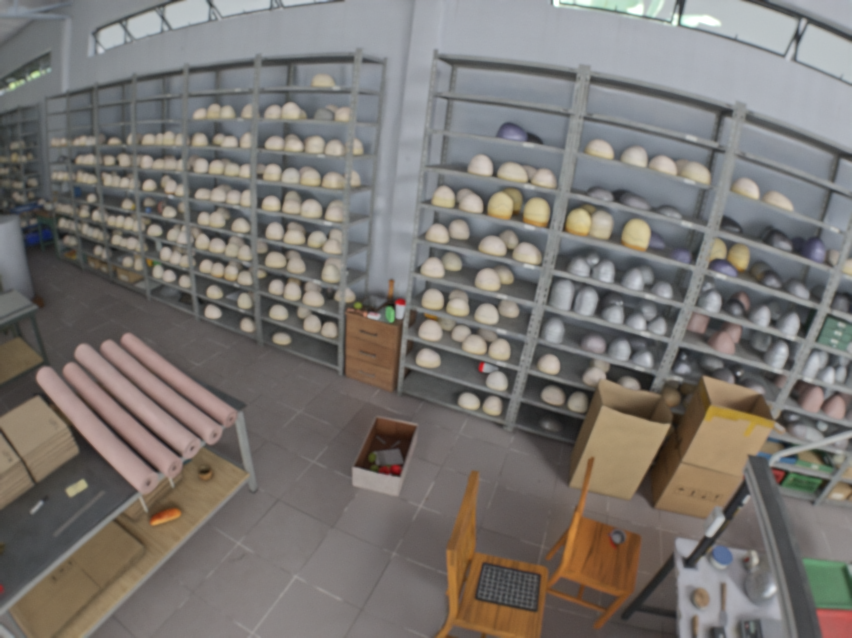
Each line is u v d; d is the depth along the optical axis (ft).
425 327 11.273
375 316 11.570
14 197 19.950
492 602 5.343
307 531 7.648
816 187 7.704
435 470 9.740
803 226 8.177
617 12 8.779
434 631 6.050
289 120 10.312
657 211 8.258
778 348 7.988
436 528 8.174
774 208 7.014
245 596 6.062
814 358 7.674
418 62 9.946
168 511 6.480
